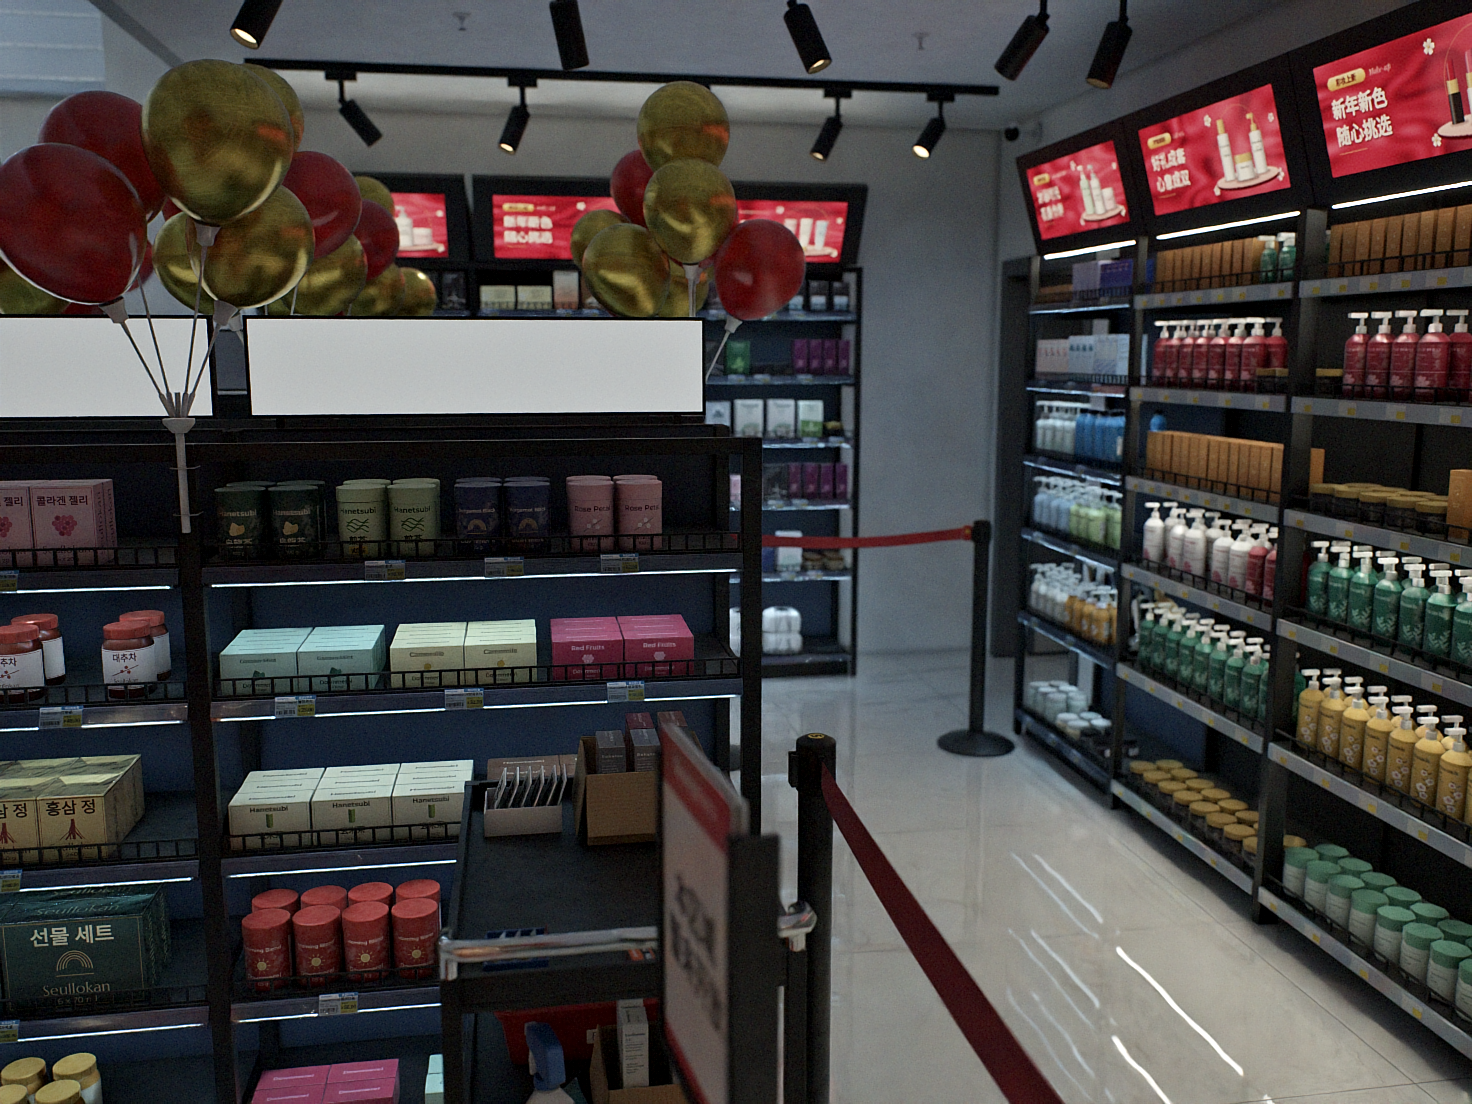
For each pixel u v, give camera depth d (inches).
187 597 84.99
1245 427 165.60
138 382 96.73
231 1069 90.43
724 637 106.15
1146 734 192.42
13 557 83.11
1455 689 108.06
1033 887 148.71
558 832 80.15
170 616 99.33
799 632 257.73
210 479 98.29
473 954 54.96
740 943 36.29
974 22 168.49
